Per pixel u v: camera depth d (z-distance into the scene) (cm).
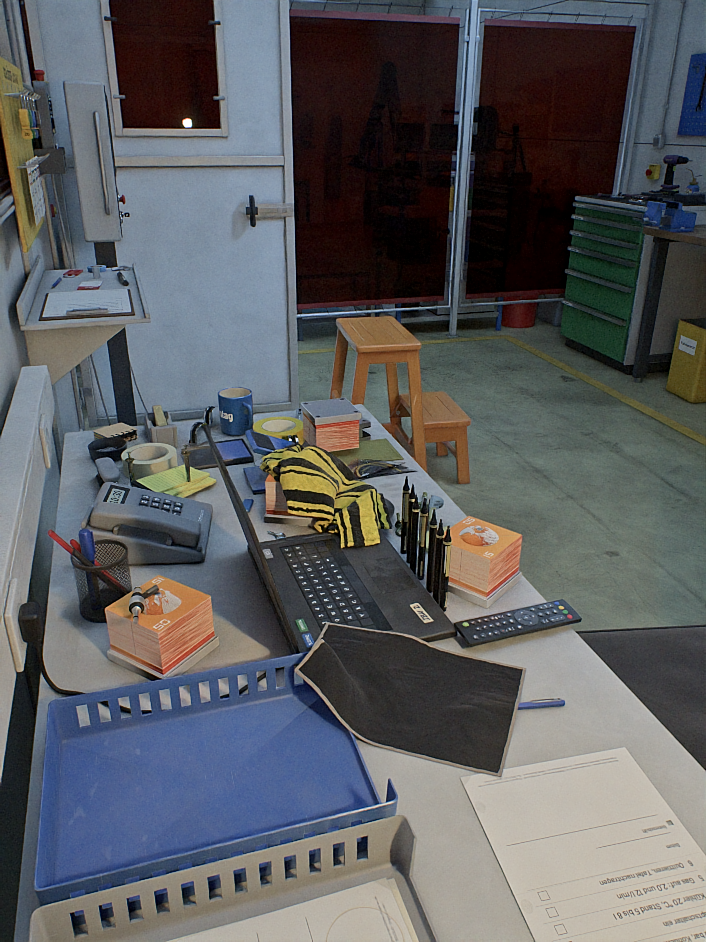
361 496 136.1
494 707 95.7
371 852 74.6
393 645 106.0
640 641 154.6
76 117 255.0
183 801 82.8
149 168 331.0
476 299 557.5
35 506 125.5
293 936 68.9
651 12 500.0
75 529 138.5
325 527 136.8
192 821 80.5
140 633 99.2
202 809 81.9
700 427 391.5
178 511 137.0
